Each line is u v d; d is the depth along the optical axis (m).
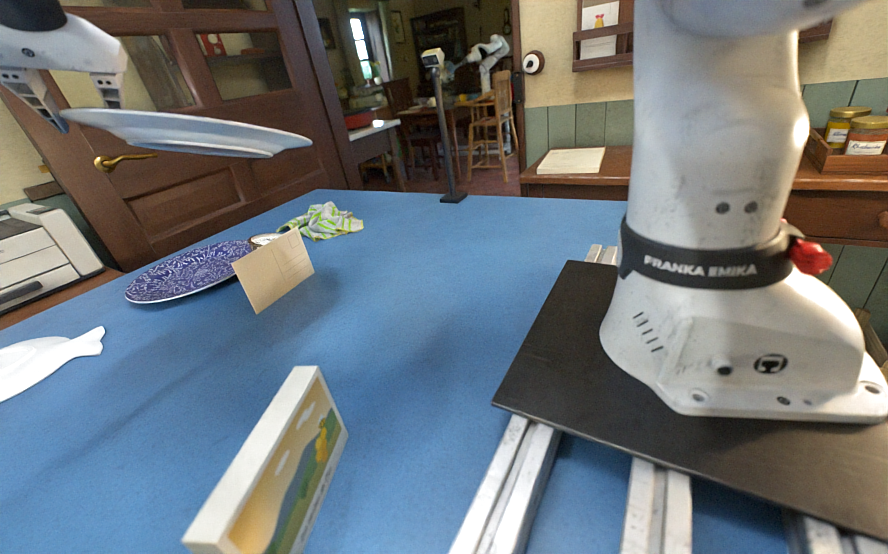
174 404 0.483
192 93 1.311
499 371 0.449
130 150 1.170
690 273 0.286
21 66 0.347
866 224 0.772
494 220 0.857
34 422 0.493
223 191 1.439
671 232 0.286
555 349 0.403
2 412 0.521
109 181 1.135
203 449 0.413
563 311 0.458
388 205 1.070
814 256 0.265
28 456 0.443
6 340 0.704
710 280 0.284
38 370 0.577
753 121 0.241
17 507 0.384
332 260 0.799
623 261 0.340
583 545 0.282
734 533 0.275
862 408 0.287
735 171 0.246
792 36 0.258
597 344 0.400
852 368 0.288
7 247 0.904
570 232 0.745
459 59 7.439
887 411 0.283
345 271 0.744
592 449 0.347
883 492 0.244
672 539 0.244
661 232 0.292
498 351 0.479
